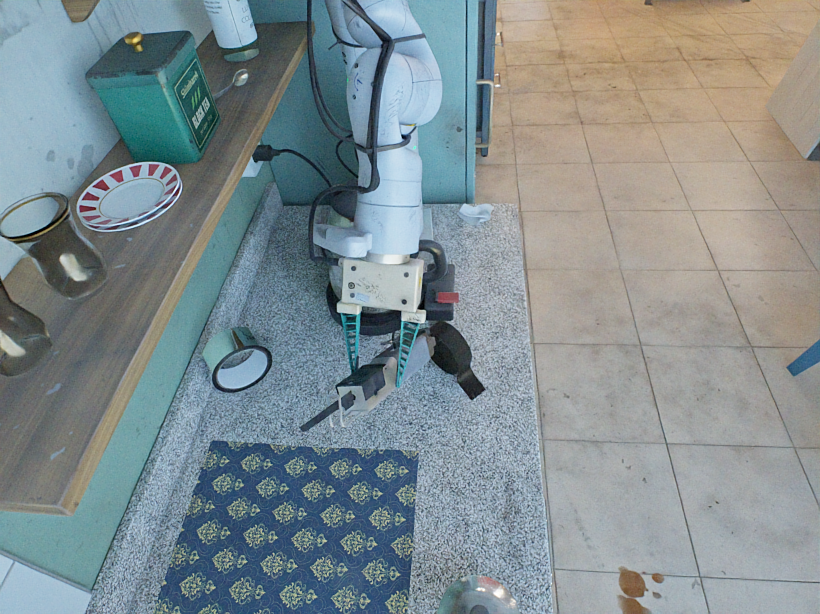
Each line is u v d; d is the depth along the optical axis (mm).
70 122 599
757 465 1608
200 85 626
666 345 1938
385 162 528
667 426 1721
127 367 423
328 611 661
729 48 3522
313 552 711
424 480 768
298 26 898
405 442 812
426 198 1241
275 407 872
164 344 795
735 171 2606
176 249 519
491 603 593
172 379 818
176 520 756
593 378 1867
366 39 541
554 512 1565
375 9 510
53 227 415
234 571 702
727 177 2578
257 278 1086
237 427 852
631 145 2826
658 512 1540
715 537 1480
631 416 1756
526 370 883
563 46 3726
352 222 819
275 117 1110
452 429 820
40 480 361
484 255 1078
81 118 616
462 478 766
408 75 504
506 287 1014
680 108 3045
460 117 1076
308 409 865
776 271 2138
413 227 560
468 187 1210
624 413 1765
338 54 997
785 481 1568
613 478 1620
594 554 1478
